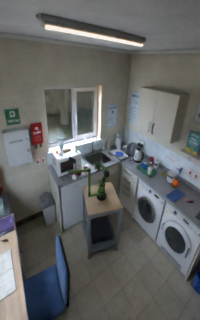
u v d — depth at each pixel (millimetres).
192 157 2178
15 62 2021
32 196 2833
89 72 2707
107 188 2562
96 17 1069
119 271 2323
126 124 3630
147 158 3221
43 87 2465
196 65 2121
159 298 2063
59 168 2475
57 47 2266
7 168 2404
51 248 2556
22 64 2076
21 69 2088
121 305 1984
